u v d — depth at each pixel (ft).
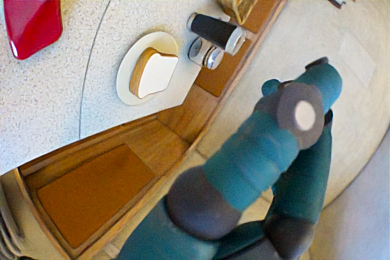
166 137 3.872
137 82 0.840
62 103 0.522
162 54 0.872
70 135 0.670
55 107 0.490
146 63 0.777
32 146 0.414
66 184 1.370
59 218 0.971
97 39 0.508
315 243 2.413
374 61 1.535
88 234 1.100
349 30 1.738
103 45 0.561
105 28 0.504
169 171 2.839
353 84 2.155
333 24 1.949
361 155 2.345
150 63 0.808
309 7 2.104
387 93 1.459
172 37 0.930
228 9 1.076
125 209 1.760
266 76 3.148
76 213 1.195
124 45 0.681
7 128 0.239
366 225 1.071
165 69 0.993
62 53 0.387
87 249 0.934
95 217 1.339
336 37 2.041
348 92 2.289
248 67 3.255
